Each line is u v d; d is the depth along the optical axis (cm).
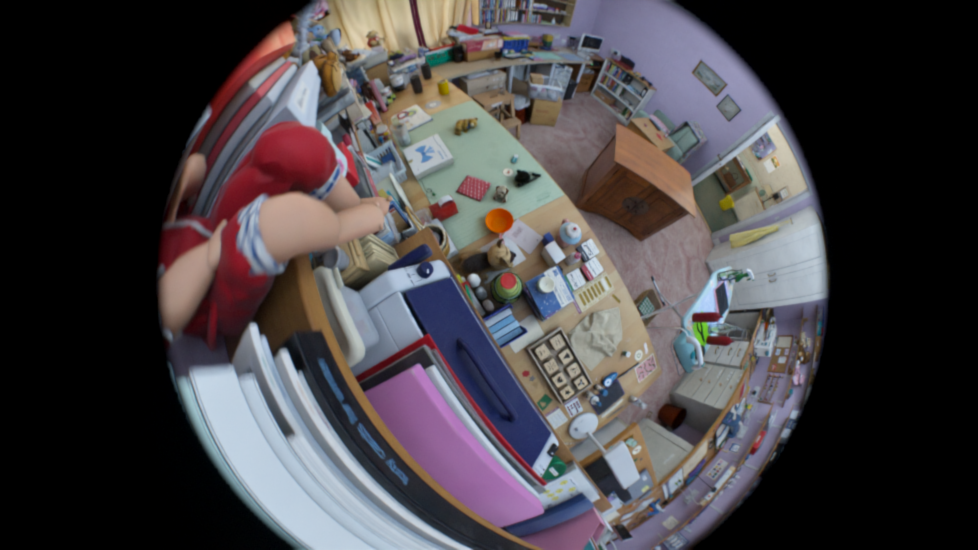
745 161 113.1
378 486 5.2
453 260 89.2
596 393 81.5
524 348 84.4
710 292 76.2
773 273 63.6
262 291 7.1
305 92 8.9
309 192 10.6
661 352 156.4
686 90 82.9
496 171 95.6
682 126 110.9
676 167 103.2
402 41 80.5
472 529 5.7
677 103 109.7
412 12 47.9
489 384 25.1
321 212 8.5
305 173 8.8
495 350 31.8
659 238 173.1
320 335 8.1
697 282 167.6
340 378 7.8
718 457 47.7
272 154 5.7
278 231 6.1
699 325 73.3
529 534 25.6
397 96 107.7
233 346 8.5
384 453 6.8
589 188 150.1
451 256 88.0
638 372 82.6
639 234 163.5
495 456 18.3
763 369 64.4
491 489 14.8
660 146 121.4
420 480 7.1
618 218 159.0
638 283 165.7
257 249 5.2
